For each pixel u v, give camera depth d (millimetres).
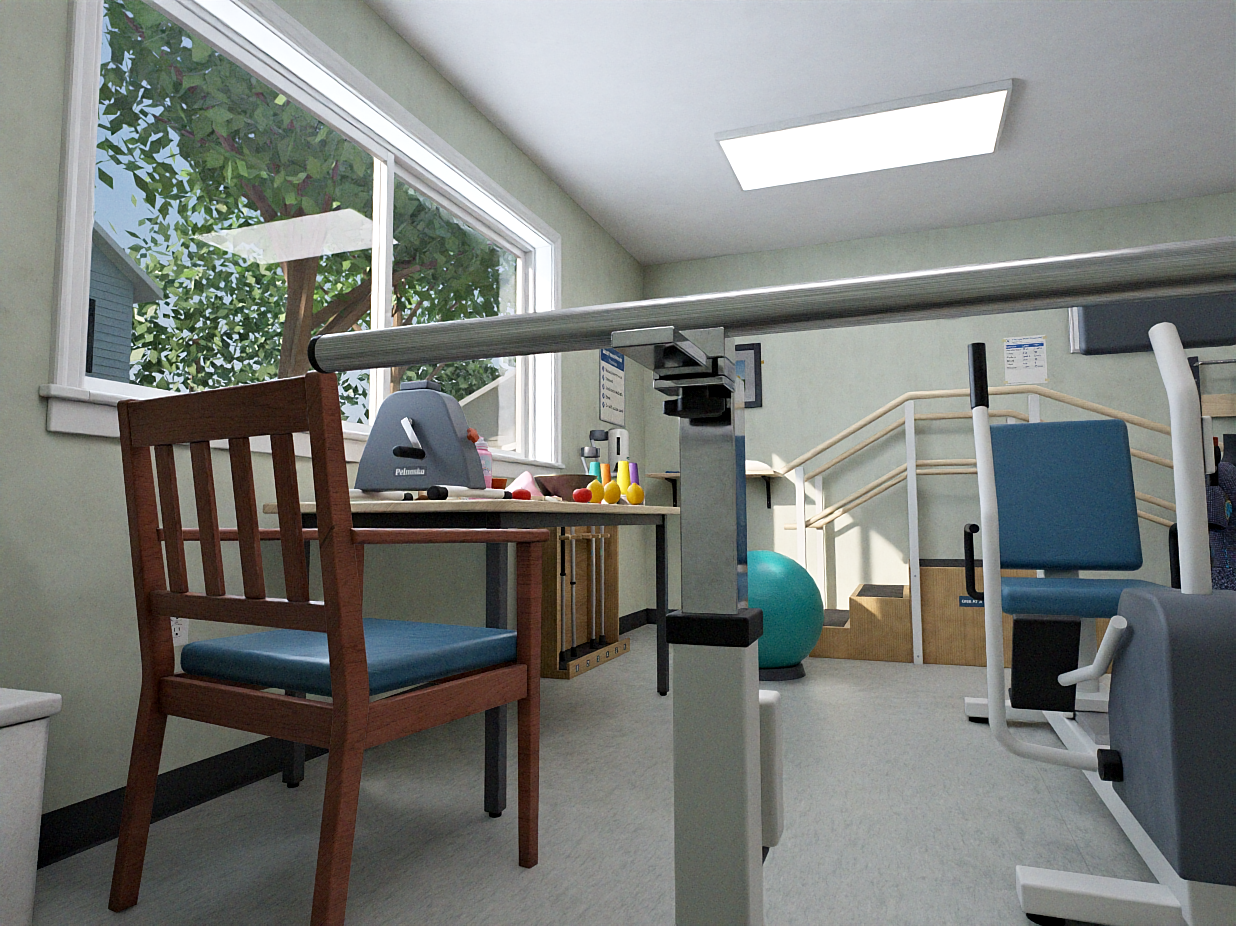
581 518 2359
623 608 4827
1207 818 1205
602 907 1403
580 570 4163
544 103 3303
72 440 1673
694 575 677
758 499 5025
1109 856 1603
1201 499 1338
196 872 1552
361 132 2774
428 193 3215
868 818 1813
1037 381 4507
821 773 2136
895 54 2968
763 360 5077
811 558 4882
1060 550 2510
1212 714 1213
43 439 1617
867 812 1851
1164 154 3798
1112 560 2452
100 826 1699
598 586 4213
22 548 1572
